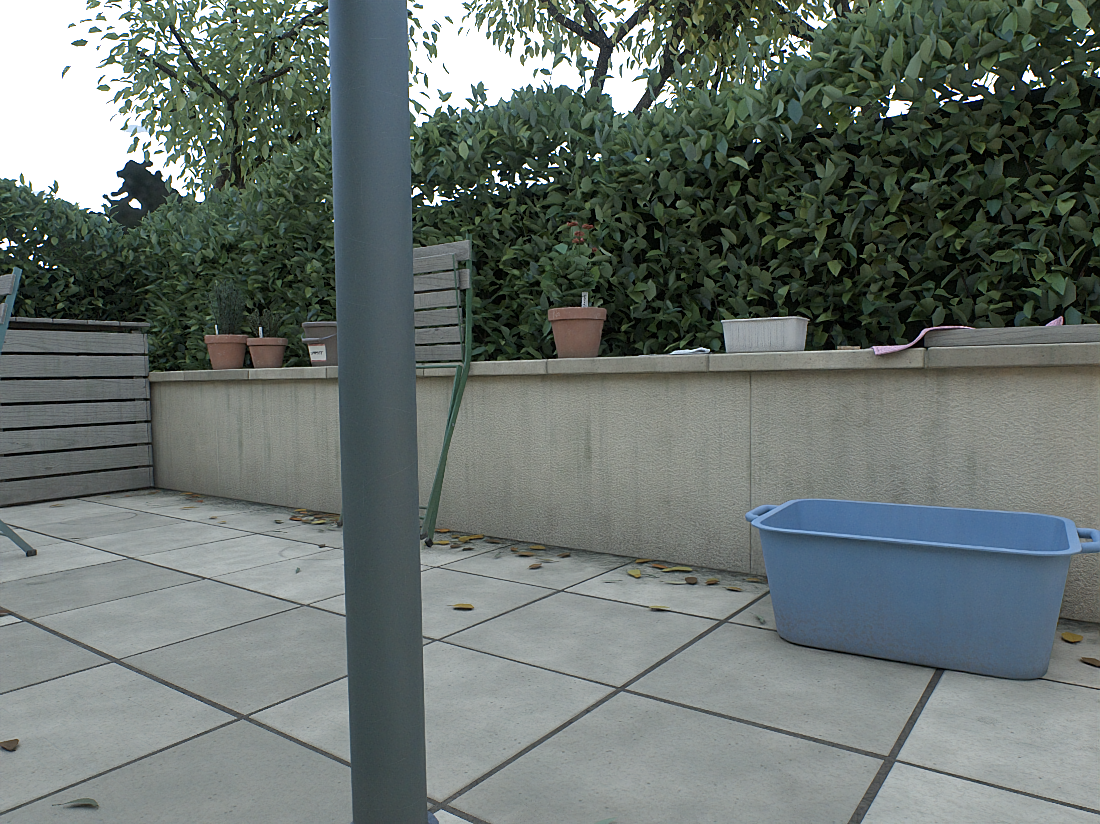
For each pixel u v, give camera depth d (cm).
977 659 124.6
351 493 58.7
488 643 144.7
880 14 209.2
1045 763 96.6
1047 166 191.5
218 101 515.6
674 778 95.3
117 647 145.4
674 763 99.0
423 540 237.6
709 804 89.3
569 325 222.9
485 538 239.2
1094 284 179.4
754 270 230.7
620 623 155.6
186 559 216.5
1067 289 181.8
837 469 177.0
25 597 179.9
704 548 197.8
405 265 58.9
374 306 57.5
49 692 124.2
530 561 208.9
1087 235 181.3
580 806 89.4
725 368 188.8
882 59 199.4
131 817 87.9
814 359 175.8
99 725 112.0
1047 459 152.4
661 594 175.3
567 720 112.2
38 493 321.0
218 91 524.0
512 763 99.7
